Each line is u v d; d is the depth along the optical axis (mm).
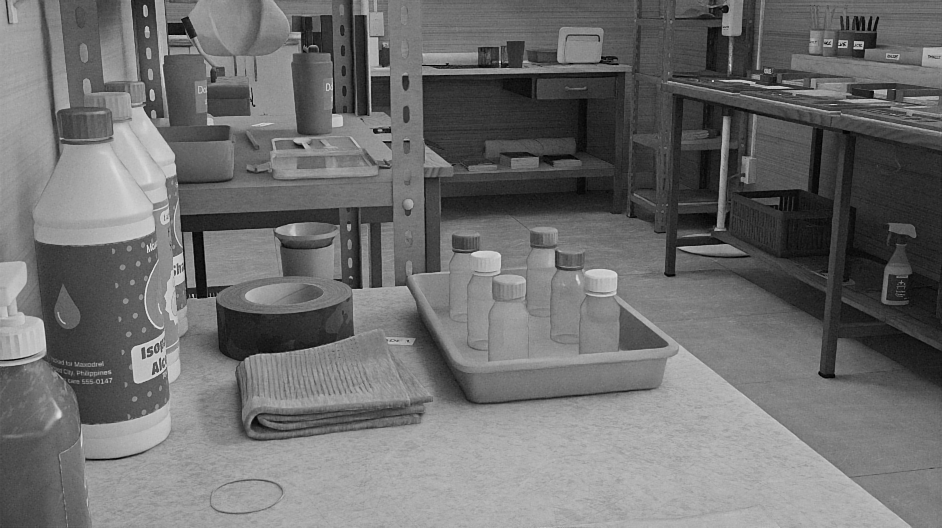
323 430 797
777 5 4442
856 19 3633
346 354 907
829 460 2434
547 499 693
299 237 1084
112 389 740
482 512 676
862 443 2526
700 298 3756
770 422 818
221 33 3196
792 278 4021
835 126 2759
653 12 5697
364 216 2098
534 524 660
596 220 5090
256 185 1202
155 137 979
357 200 1223
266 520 666
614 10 5647
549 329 1038
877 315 3008
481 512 676
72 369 735
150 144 970
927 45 3481
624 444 778
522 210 5337
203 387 896
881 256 3805
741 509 667
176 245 1005
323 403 800
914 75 3254
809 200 3963
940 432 2589
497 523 662
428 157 2204
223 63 4844
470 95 5591
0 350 570
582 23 5626
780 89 3398
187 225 2026
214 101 2403
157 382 766
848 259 3626
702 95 3555
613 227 4932
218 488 710
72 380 737
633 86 4993
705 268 4175
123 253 724
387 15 5392
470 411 842
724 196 4454
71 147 721
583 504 686
